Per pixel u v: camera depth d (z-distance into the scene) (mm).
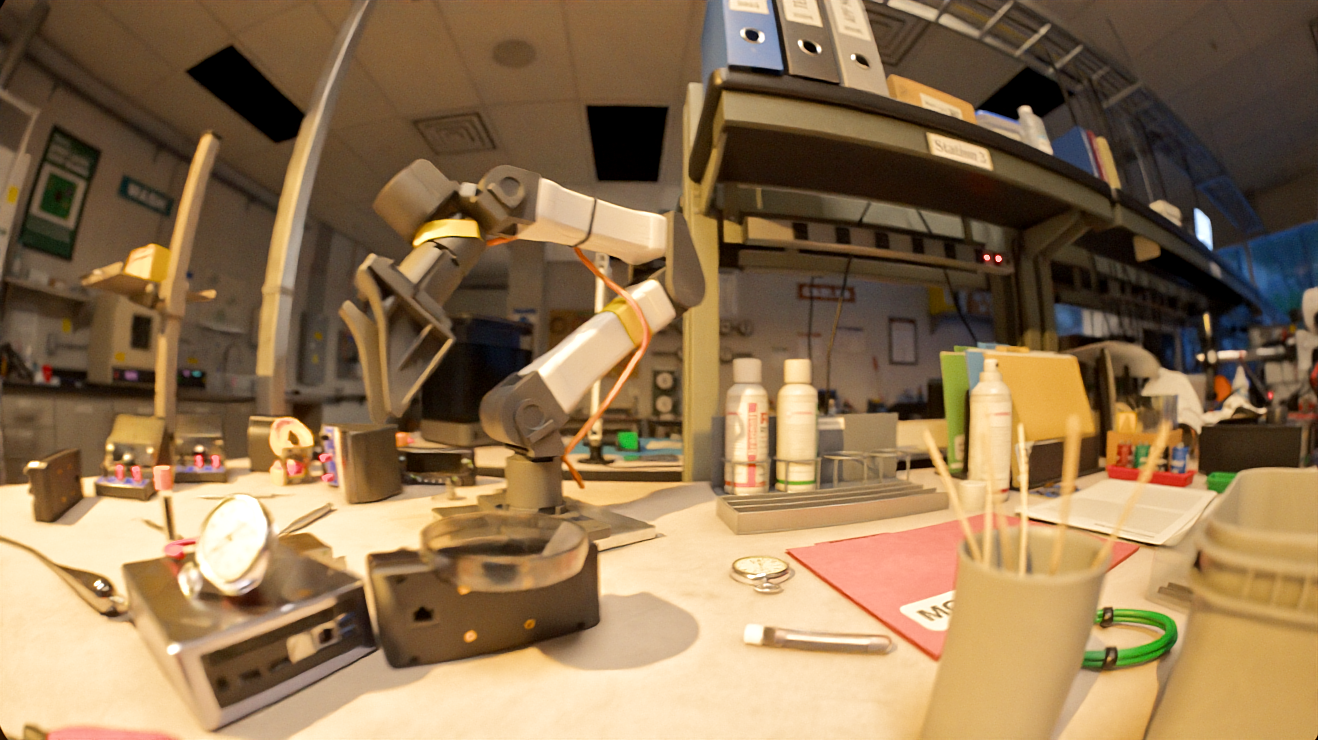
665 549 430
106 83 764
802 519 485
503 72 2148
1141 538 241
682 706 180
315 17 1332
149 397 1430
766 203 978
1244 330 969
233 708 93
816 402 686
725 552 419
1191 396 513
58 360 867
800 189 855
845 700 172
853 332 4038
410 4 1473
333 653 162
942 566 316
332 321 4314
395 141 2698
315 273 3847
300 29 1367
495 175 424
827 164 740
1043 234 816
